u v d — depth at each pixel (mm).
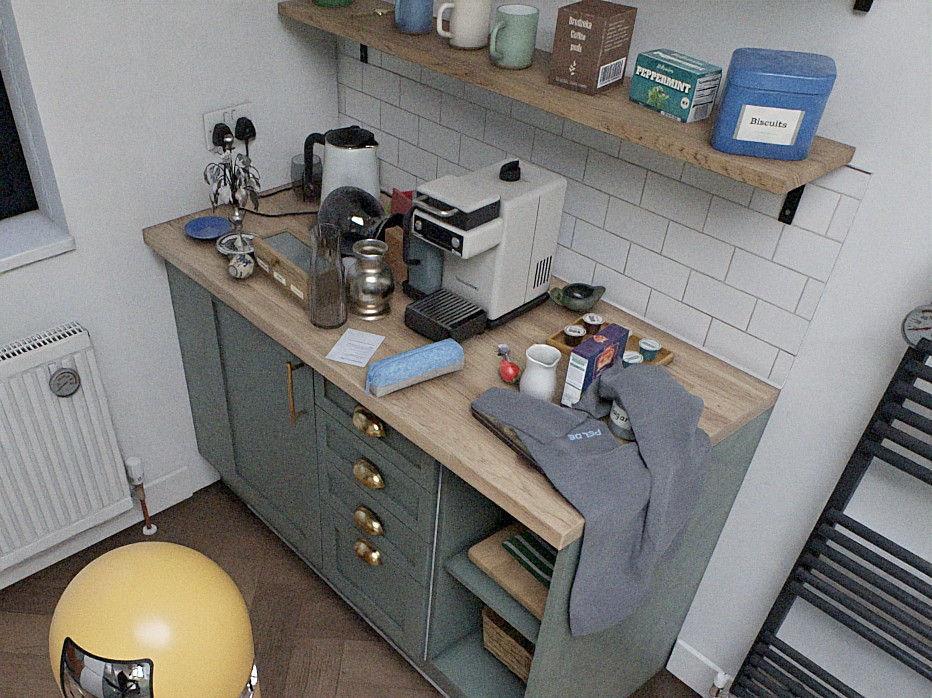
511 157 1919
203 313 2181
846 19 1296
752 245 1564
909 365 1346
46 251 1994
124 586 1495
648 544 1513
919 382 1447
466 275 1761
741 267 1600
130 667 1459
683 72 1391
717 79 1401
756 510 1831
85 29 1808
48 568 2534
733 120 1298
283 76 2166
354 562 2150
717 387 1650
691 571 1945
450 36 1715
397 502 1838
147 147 2039
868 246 1415
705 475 1569
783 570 1845
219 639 1530
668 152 1385
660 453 1461
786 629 1911
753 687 1929
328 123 2331
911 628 1547
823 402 1600
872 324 1466
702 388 1647
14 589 2473
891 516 1594
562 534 1360
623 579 1571
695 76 1376
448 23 1870
